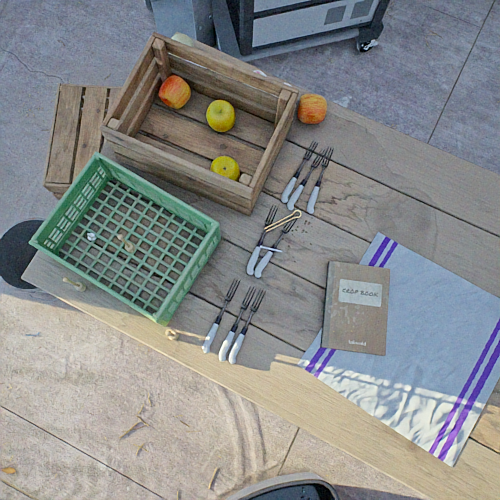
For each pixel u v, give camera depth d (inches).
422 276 44.30
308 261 44.72
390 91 83.75
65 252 44.61
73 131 70.63
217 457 69.02
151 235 45.36
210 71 44.94
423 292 43.93
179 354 42.62
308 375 42.16
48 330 73.55
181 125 47.78
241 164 46.73
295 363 42.42
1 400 71.03
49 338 73.25
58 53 85.64
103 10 87.86
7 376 71.88
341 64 85.10
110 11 87.81
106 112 79.74
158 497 67.75
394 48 85.86
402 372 42.14
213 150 47.10
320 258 44.79
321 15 74.95
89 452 69.23
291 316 43.44
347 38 81.34
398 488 68.04
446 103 83.20
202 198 46.29
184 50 43.08
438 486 39.98
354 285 43.41
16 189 79.28
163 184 46.65
